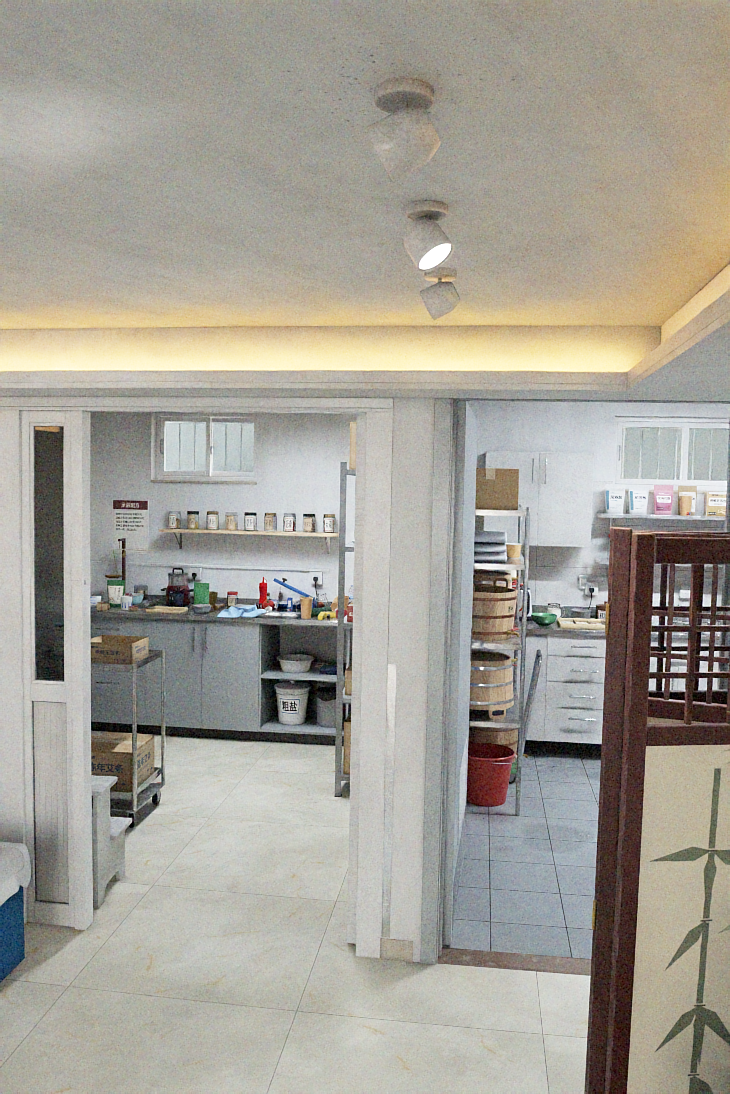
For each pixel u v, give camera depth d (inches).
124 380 115.27
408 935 126.36
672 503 237.02
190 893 146.36
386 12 38.44
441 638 122.51
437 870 124.69
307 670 238.38
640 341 110.81
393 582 123.38
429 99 45.63
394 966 125.08
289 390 114.88
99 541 259.34
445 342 114.05
